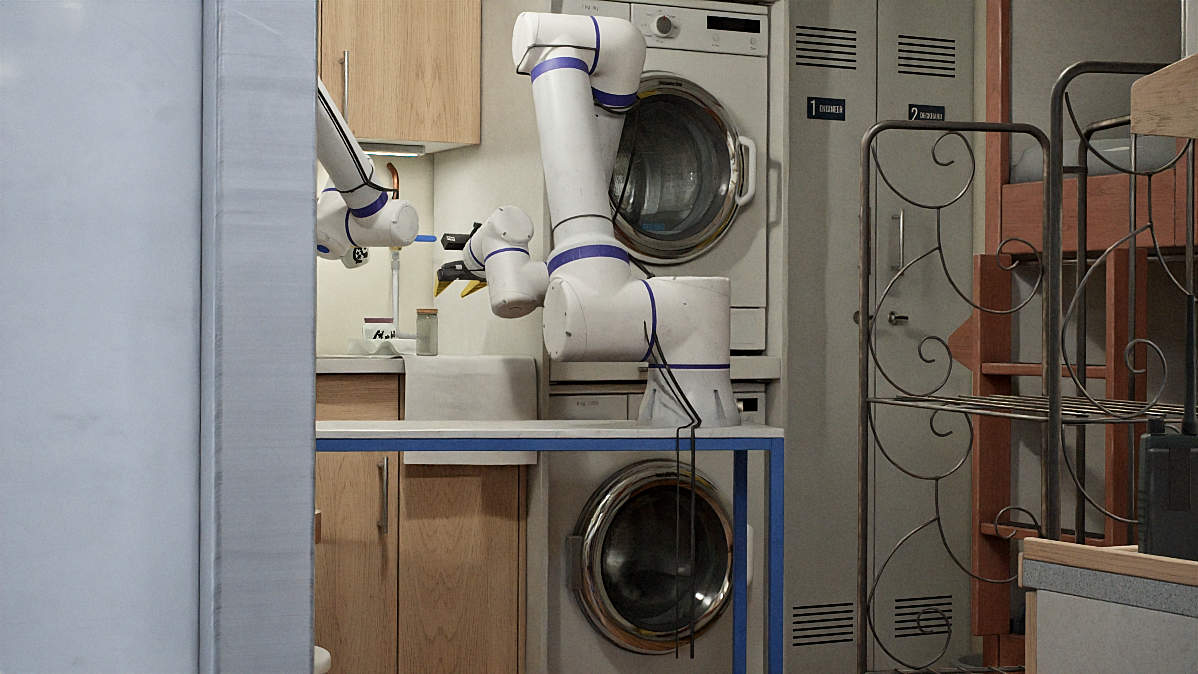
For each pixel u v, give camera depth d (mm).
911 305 4986
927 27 5008
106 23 896
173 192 910
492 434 3560
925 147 5006
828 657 4868
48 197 884
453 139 4674
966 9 5067
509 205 4277
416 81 4630
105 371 896
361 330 4887
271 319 907
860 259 2818
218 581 895
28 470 880
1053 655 1950
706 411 3692
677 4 4638
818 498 4854
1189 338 1971
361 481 4290
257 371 903
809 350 4840
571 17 3931
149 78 905
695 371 3706
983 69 5044
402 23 4613
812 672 4846
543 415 4420
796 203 4822
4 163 874
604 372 4493
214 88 897
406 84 4618
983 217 5041
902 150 4972
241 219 900
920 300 4999
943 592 5035
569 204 3753
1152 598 1829
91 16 892
